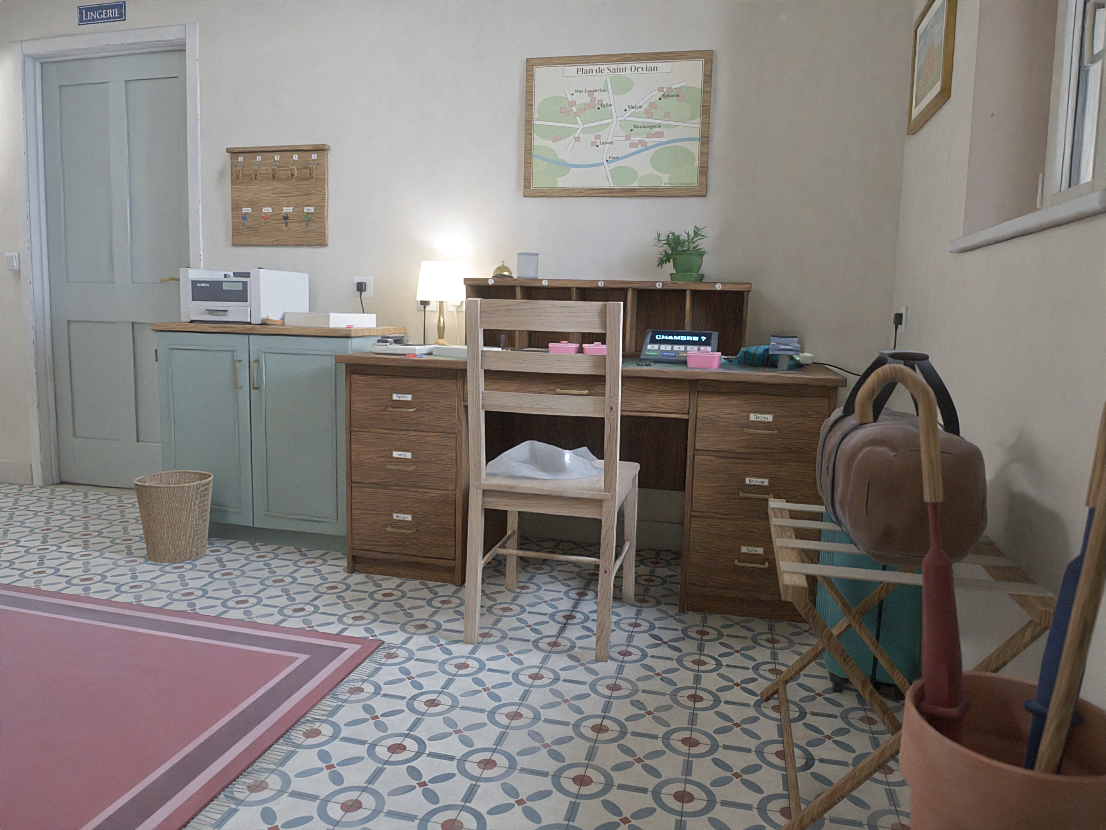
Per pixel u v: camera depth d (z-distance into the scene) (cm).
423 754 158.2
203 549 277.6
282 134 319.4
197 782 144.6
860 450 128.2
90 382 369.2
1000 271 160.5
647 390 232.2
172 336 288.1
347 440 258.2
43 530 300.8
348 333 269.6
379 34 304.2
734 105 276.4
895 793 148.2
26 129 349.7
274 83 317.4
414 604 239.0
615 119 285.2
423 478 253.1
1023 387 144.2
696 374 224.9
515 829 135.7
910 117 247.3
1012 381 150.2
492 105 297.1
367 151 311.5
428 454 251.6
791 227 277.1
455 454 249.5
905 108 263.3
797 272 278.5
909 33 260.0
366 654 202.0
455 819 137.9
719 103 277.5
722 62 275.5
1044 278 136.7
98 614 220.8
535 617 231.6
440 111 302.3
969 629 166.7
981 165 187.0
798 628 228.1
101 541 289.9
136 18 329.0
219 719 167.4
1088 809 76.7
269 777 148.3
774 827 137.7
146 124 344.5
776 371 228.6
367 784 147.3
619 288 279.8
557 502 205.2
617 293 291.8
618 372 192.9
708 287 267.2
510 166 298.4
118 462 369.4
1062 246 129.4
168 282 351.8
